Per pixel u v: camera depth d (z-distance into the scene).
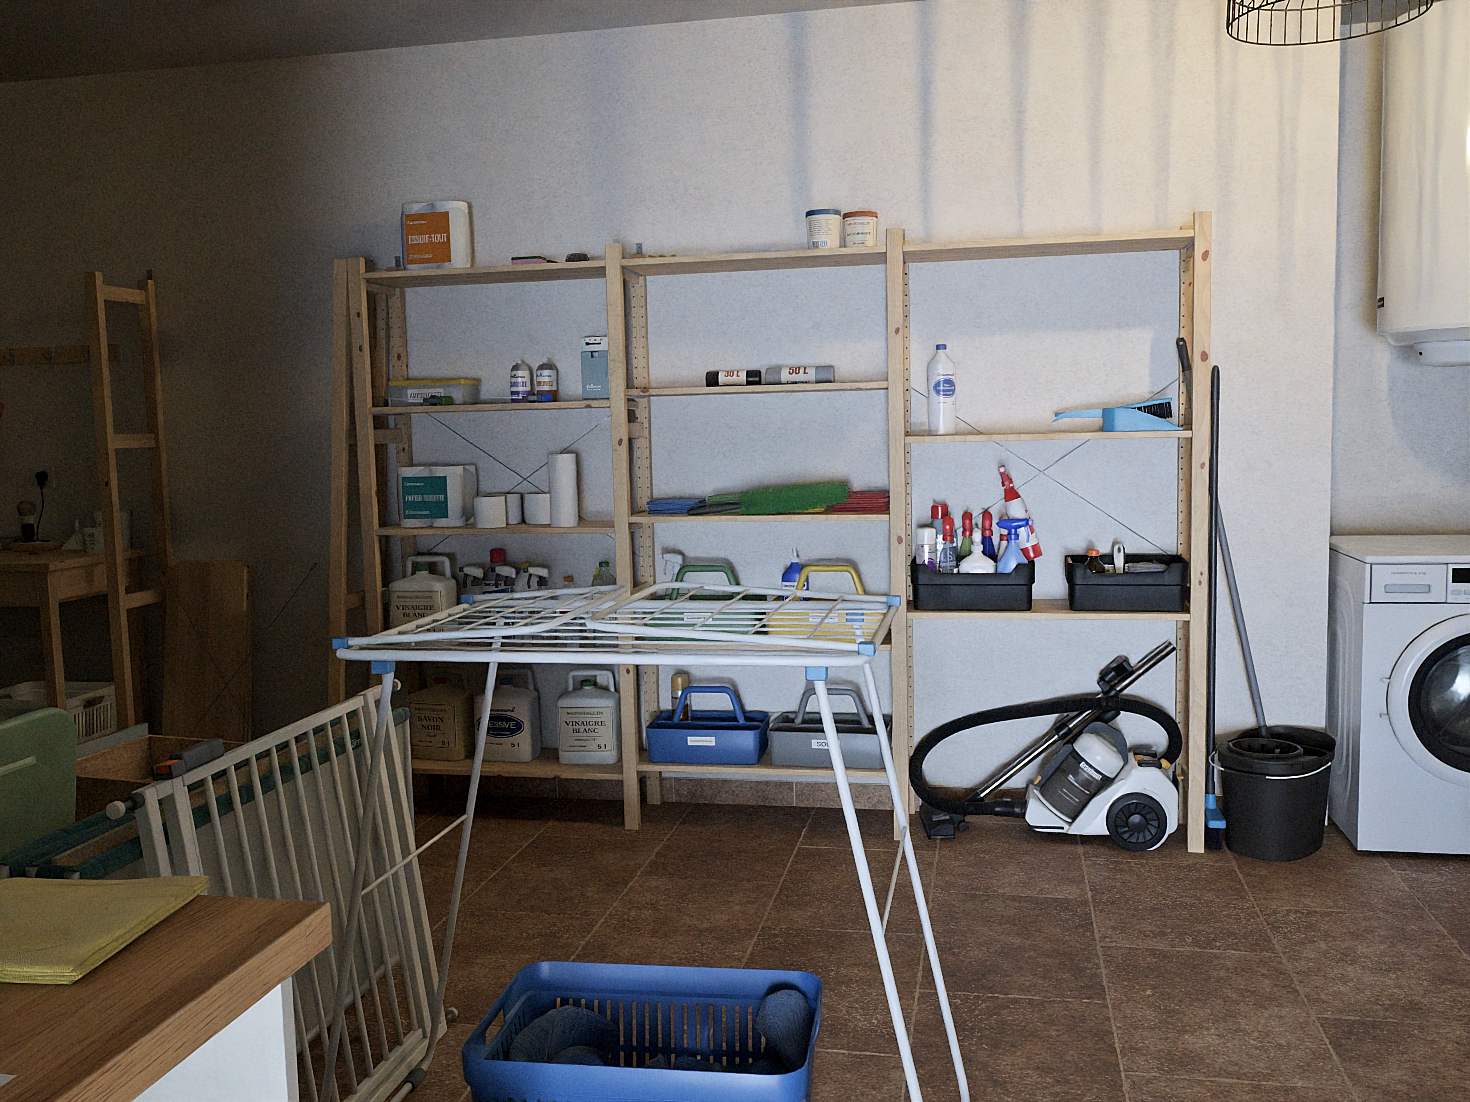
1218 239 3.796
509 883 3.573
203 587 4.489
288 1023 1.071
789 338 4.079
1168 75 3.777
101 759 2.754
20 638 4.760
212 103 4.388
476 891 3.518
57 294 4.582
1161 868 3.563
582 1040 2.357
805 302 4.057
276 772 2.243
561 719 4.125
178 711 4.480
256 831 2.301
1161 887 3.421
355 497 4.433
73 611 4.703
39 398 4.640
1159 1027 2.644
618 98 4.109
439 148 4.244
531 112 4.170
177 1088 1.090
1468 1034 2.582
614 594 2.258
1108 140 3.829
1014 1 3.841
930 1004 2.773
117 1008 0.872
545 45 4.138
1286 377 3.798
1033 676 4.035
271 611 4.542
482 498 4.036
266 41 4.135
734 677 4.229
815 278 4.043
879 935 1.834
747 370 4.027
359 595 4.287
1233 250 3.791
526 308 4.241
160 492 4.531
